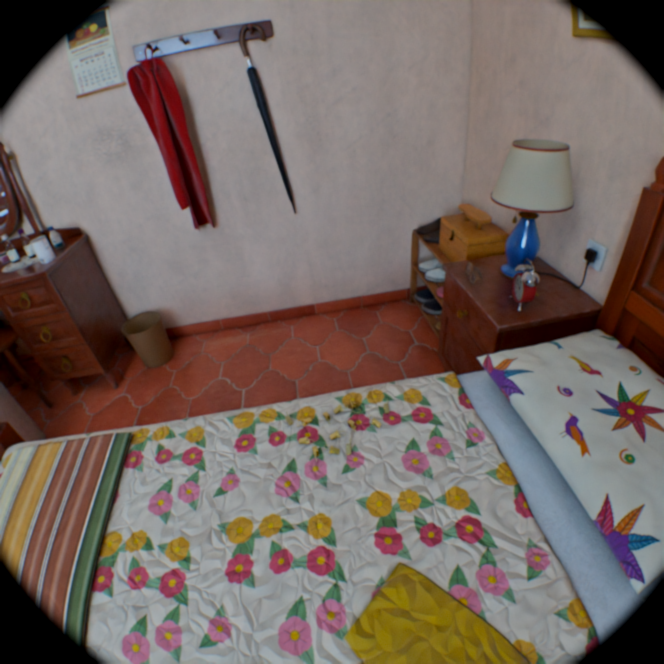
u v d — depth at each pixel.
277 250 2.024
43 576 0.607
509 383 0.855
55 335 1.614
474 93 1.615
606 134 0.942
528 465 0.765
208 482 0.803
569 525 0.646
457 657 0.494
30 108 1.367
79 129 1.485
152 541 0.696
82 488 0.782
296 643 0.538
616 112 0.880
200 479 0.811
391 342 2.015
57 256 1.533
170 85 1.374
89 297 1.747
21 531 0.688
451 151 1.832
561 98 1.083
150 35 1.319
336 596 0.595
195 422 0.954
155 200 1.752
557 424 0.724
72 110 1.429
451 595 0.574
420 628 0.536
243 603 0.595
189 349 2.149
